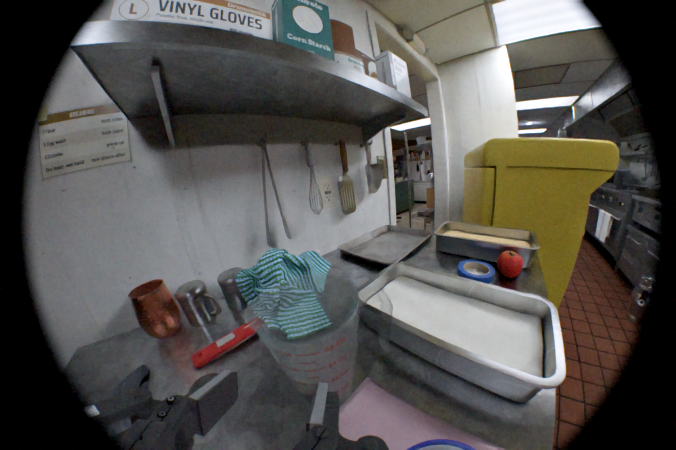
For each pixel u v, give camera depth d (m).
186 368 0.207
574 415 0.299
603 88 0.791
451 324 0.238
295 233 0.595
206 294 0.322
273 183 0.494
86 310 0.201
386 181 0.919
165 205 0.337
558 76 1.084
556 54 0.792
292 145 0.553
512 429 0.094
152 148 0.300
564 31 0.541
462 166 1.522
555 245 0.599
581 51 0.624
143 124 0.276
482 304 0.261
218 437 0.120
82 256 0.205
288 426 0.146
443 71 1.372
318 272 0.492
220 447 0.109
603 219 1.135
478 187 0.823
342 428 0.142
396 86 0.533
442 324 0.243
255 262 0.509
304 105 0.459
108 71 0.120
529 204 0.632
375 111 0.568
